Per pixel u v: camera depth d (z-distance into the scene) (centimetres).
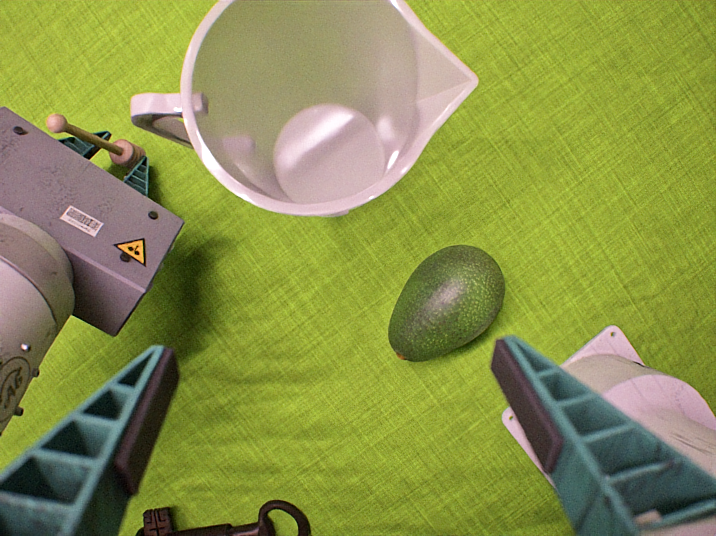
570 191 36.9
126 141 33.3
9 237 19.0
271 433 37.2
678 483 6.9
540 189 36.8
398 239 36.7
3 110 24.2
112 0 35.1
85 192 25.3
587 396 8.3
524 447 37.2
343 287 36.8
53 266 20.5
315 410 37.2
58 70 35.3
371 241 36.7
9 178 22.1
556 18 36.1
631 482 6.6
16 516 5.9
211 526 36.4
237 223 36.3
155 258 26.2
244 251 36.4
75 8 35.1
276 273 36.6
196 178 36.1
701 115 36.8
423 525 37.9
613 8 36.2
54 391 36.6
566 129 36.6
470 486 37.8
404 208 36.6
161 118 21.6
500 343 10.1
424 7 35.8
